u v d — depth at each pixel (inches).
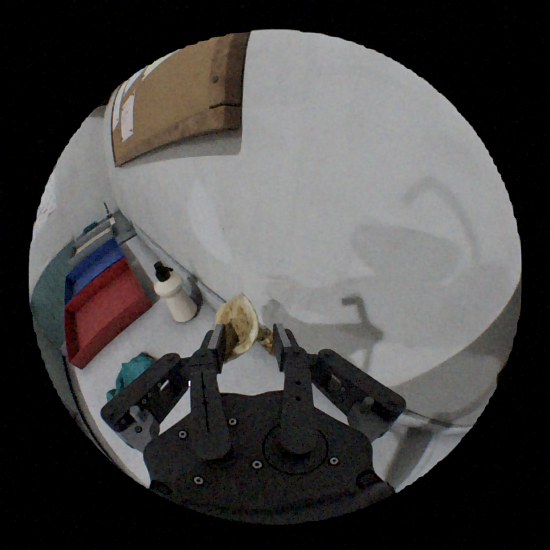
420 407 6.50
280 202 5.29
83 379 7.48
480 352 2.66
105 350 11.00
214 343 3.84
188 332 14.36
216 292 14.51
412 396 6.49
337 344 8.01
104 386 8.32
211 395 2.05
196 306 15.86
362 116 2.37
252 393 11.10
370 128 2.48
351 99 2.19
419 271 3.67
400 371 6.15
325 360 3.32
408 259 3.74
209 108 3.41
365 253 4.52
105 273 16.22
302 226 5.36
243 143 4.58
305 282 6.84
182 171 7.39
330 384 3.42
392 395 2.07
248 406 2.15
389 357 6.16
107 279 16.73
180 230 11.89
